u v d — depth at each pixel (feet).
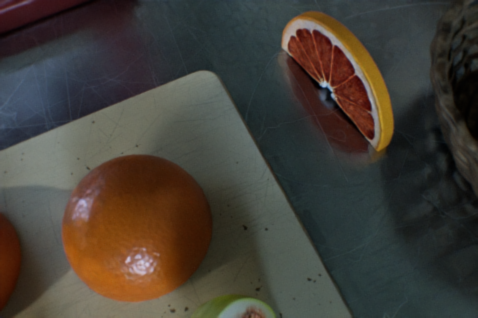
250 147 0.867
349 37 0.827
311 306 0.737
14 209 0.833
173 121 0.900
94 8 1.124
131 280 0.700
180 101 0.919
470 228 0.842
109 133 0.894
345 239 0.844
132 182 0.712
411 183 0.886
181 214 0.717
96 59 1.053
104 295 0.743
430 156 0.909
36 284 0.771
